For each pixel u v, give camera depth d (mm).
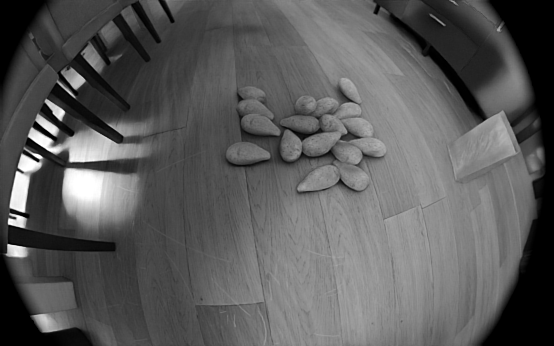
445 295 292
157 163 489
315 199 449
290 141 442
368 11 1202
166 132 533
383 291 340
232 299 349
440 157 502
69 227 381
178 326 306
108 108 605
